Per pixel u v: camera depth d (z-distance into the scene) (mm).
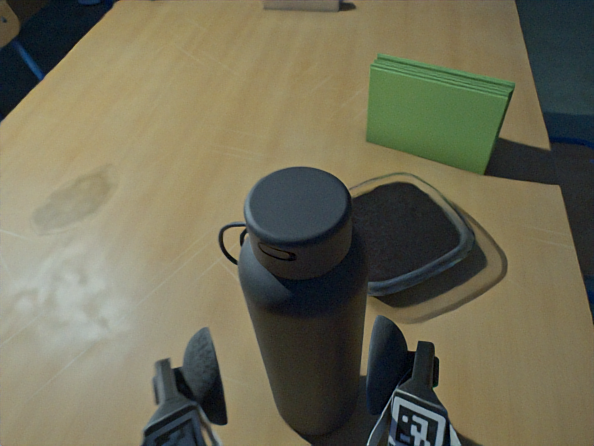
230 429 393
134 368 435
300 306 230
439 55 758
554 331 433
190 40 844
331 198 220
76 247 537
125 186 600
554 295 457
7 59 2405
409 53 768
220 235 272
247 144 640
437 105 534
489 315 448
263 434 389
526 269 479
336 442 381
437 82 515
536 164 579
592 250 848
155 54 819
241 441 387
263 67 768
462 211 536
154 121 689
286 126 661
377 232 496
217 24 879
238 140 647
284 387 316
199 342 182
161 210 568
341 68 751
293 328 241
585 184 956
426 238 485
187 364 180
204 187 589
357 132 642
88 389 424
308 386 301
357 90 708
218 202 570
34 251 537
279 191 225
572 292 458
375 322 184
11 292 501
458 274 480
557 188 550
